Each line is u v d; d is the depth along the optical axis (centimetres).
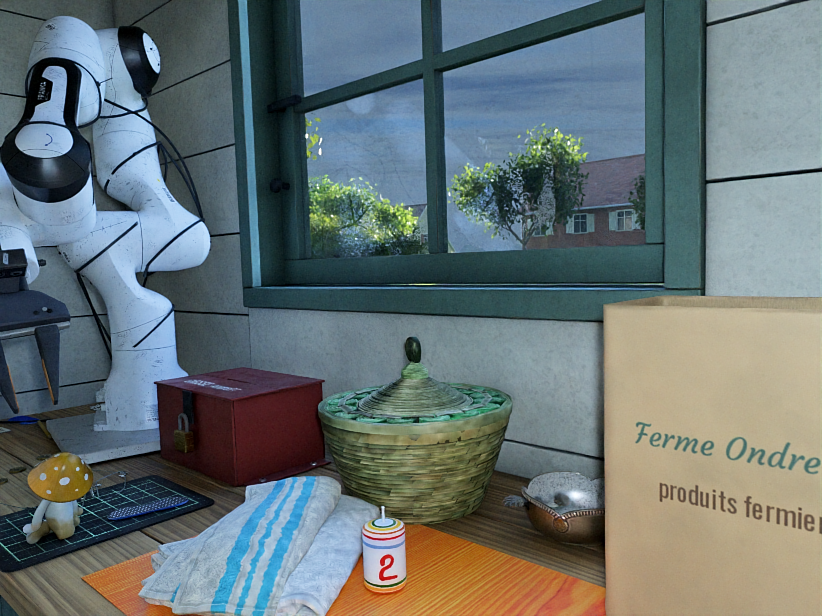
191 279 146.4
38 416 134.6
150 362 112.5
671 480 47.4
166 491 85.5
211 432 90.0
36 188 78.9
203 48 135.0
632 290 74.1
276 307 122.5
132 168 113.4
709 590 46.2
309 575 56.8
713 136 68.0
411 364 78.4
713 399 44.9
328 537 62.4
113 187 114.5
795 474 41.8
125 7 157.8
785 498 42.3
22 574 63.7
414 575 60.7
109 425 112.0
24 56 148.5
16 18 147.1
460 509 73.4
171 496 83.5
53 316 80.2
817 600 41.5
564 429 83.1
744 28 65.1
